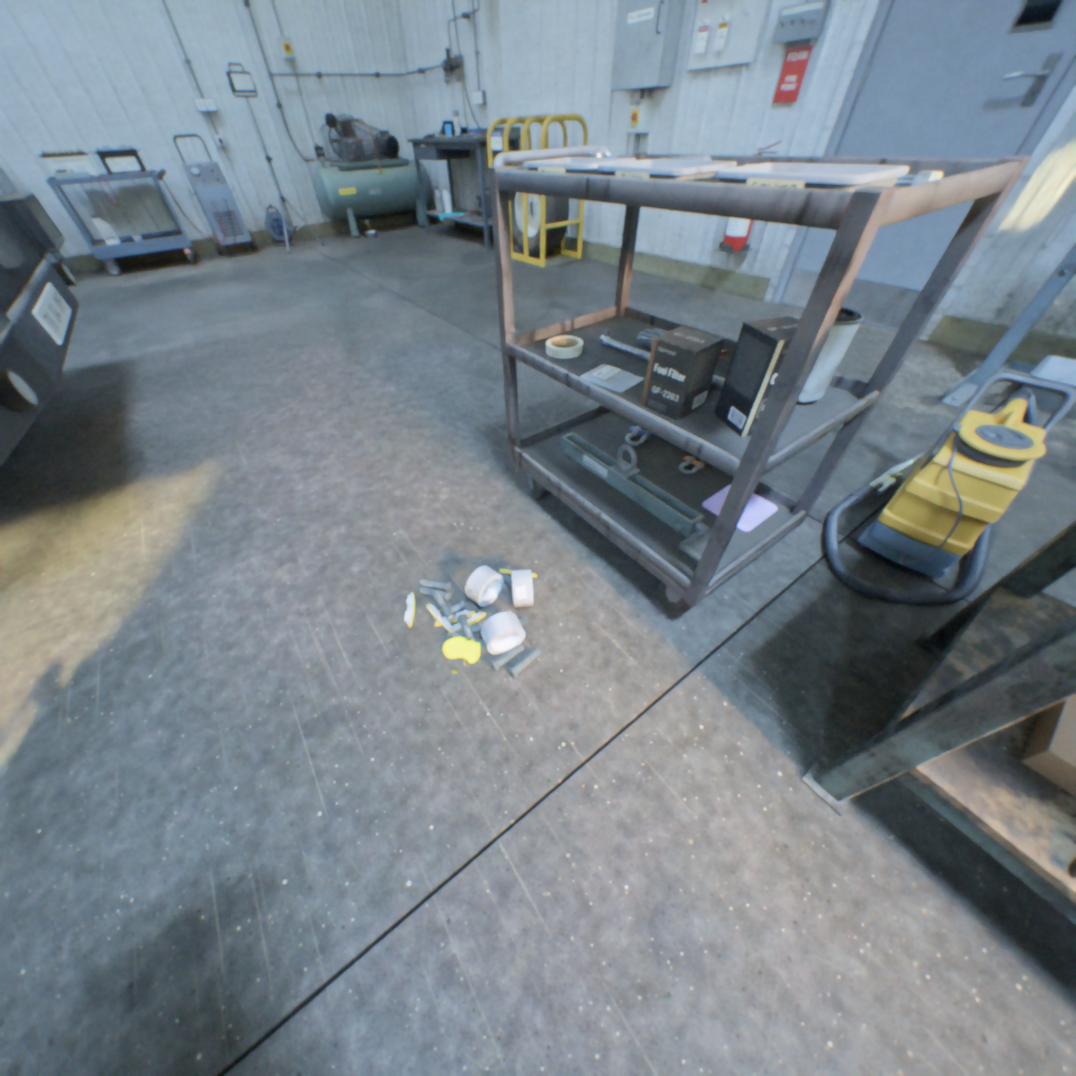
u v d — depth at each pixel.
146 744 0.932
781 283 2.804
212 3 4.008
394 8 4.704
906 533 1.120
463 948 0.681
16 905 0.742
